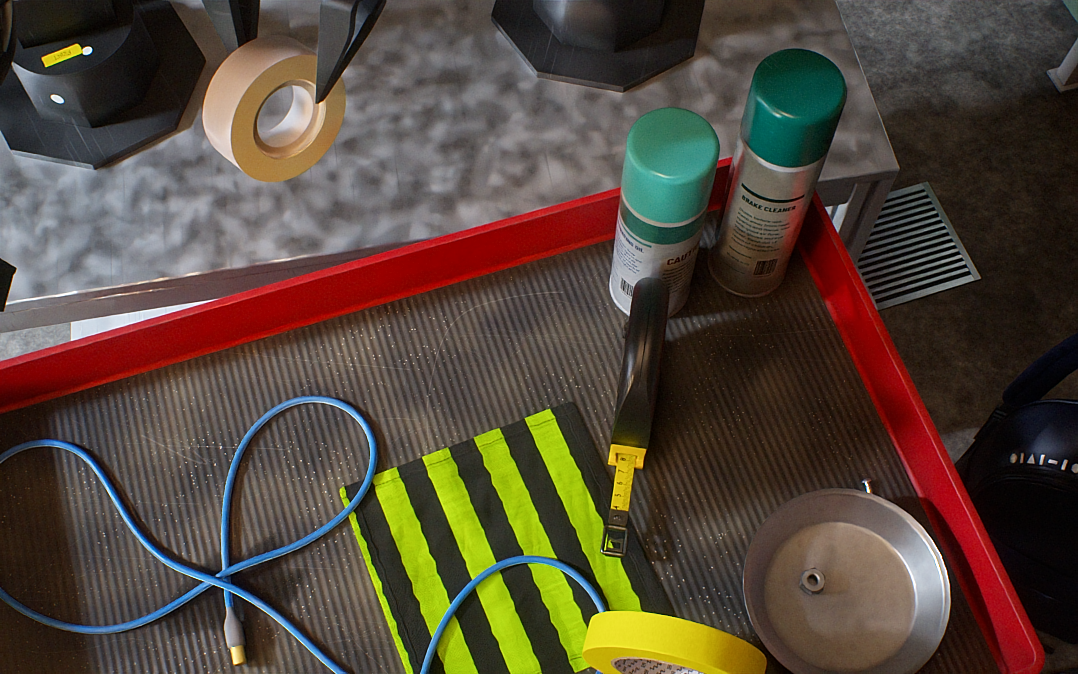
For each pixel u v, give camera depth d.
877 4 2.264
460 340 0.993
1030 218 2.059
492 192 1.131
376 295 1.002
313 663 0.877
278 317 0.982
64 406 0.963
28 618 0.887
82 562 0.907
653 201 0.849
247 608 0.893
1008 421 1.556
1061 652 1.732
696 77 1.193
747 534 0.923
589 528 0.923
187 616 0.889
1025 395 1.614
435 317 1.002
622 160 1.149
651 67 1.187
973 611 0.898
